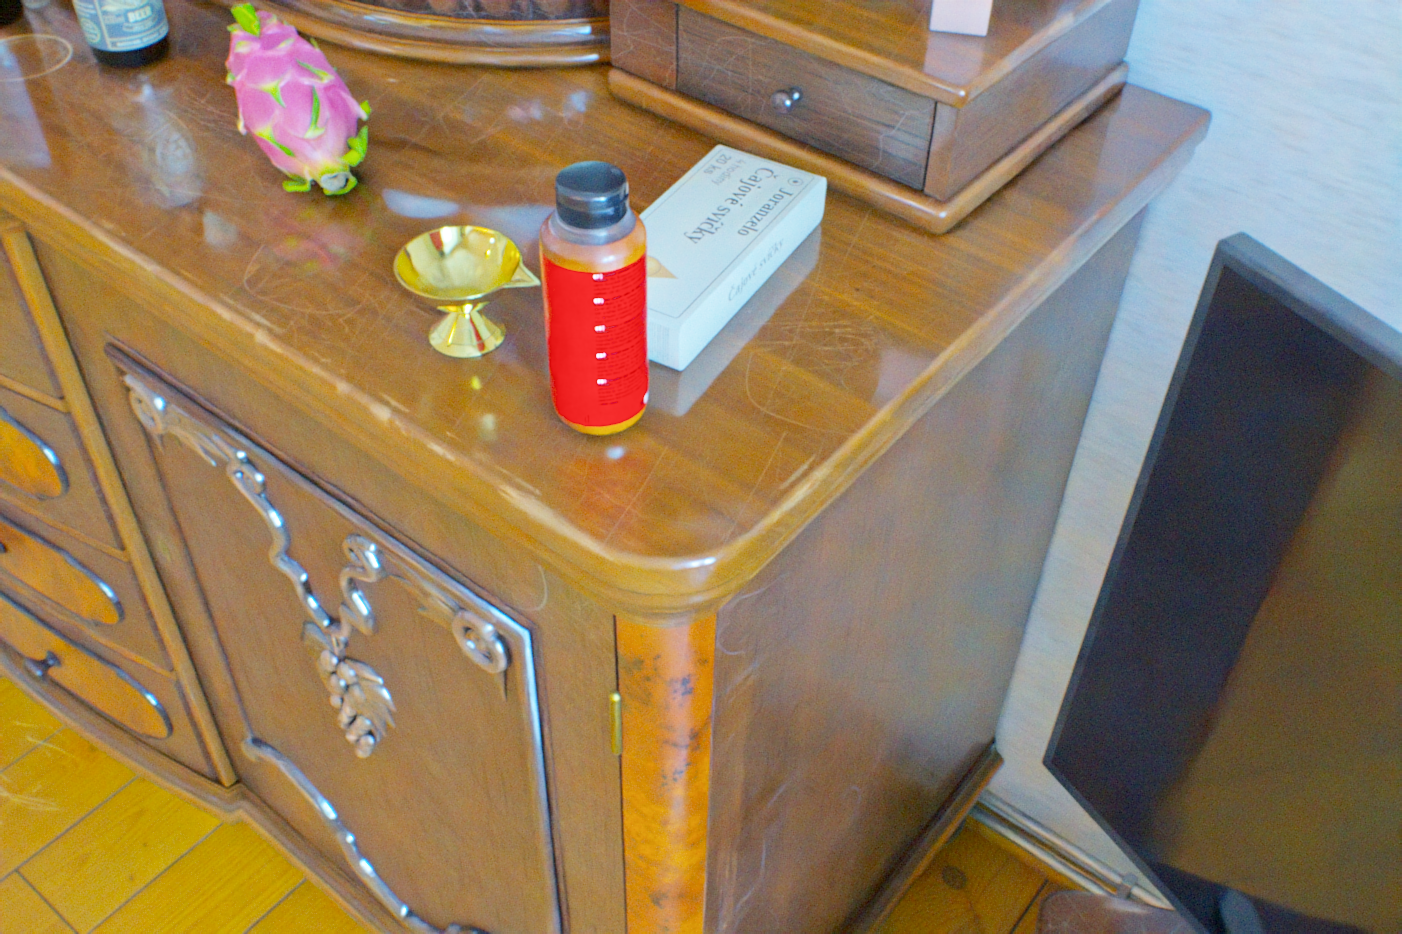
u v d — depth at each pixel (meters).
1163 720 0.944
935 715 1.322
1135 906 1.087
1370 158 0.993
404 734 1.093
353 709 1.119
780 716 0.947
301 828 1.486
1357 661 0.771
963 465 1.023
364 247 0.868
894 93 0.859
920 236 0.890
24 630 1.561
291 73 0.879
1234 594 0.839
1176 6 1.024
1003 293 0.846
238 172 0.929
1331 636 0.781
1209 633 0.871
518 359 0.788
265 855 1.714
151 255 0.854
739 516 0.697
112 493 1.217
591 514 0.697
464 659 0.932
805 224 0.877
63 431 1.181
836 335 0.810
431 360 0.786
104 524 1.259
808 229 0.885
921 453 0.933
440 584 0.875
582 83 1.032
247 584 1.142
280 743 1.341
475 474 0.720
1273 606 0.813
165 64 1.039
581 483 0.714
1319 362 0.721
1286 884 0.892
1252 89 1.021
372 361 0.784
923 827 1.525
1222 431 0.799
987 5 0.853
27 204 0.923
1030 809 1.686
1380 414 0.699
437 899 1.285
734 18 0.899
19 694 1.886
